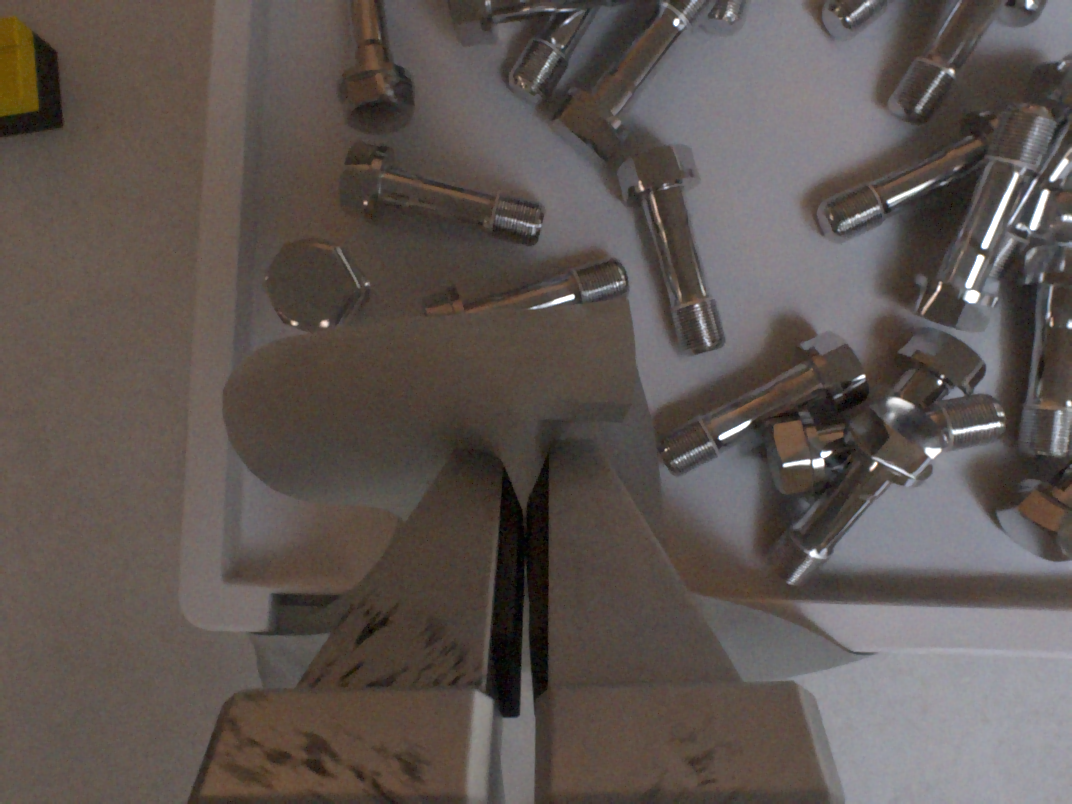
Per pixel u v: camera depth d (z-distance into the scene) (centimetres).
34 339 68.2
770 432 25.8
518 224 28.0
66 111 69.8
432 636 7.9
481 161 29.9
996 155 25.4
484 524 9.2
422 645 7.8
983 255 26.1
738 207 29.3
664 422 28.8
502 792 7.7
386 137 30.2
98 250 68.6
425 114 30.2
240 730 6.8
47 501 66.9
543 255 29.5
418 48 30.4
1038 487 26.0
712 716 6.7
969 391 26.1
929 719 62.1
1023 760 61.6
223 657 65.1
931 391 26.5
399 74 28.1
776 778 6.3
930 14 29.6
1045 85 27.5
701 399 28.8
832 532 25.6
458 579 8.5
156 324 67.8
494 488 9.8
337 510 29.1
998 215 25.7
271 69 30.6
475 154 29.9
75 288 68.4
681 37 27.9
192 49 69.7
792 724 6.6
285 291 22.9
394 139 30.1
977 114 27.0
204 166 28.7
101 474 66.9
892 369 28.5
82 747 65.1
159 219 68.5
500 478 9.9
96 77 69.9
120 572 66.1
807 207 29.2
